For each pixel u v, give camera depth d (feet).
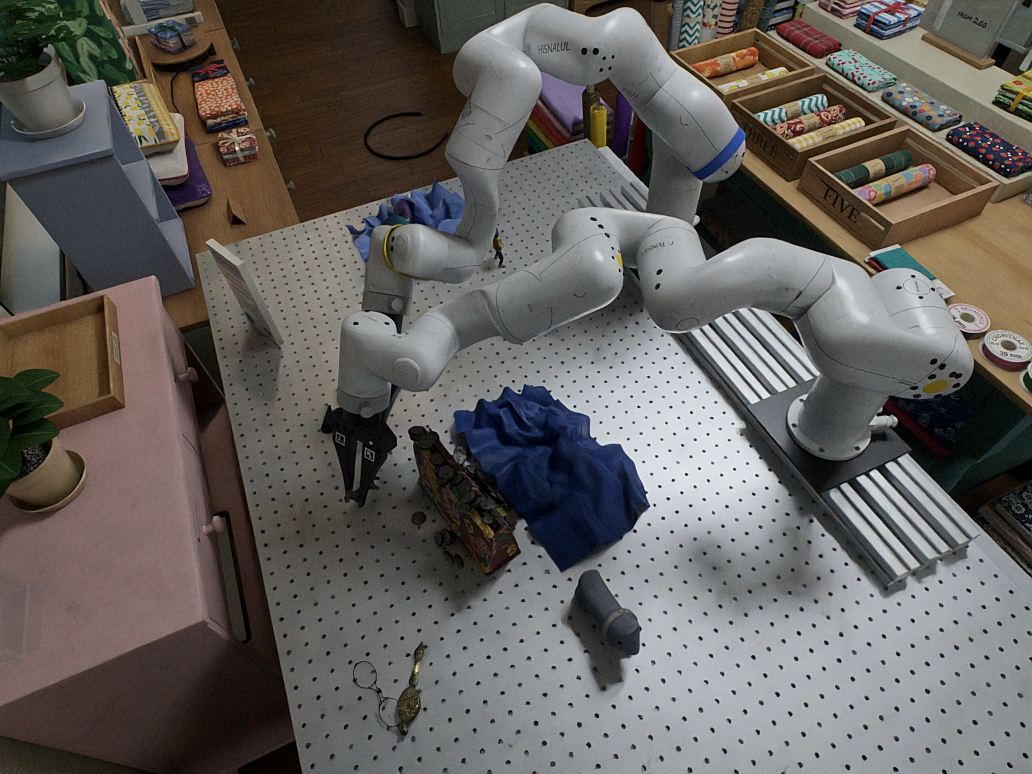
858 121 5.413
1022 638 2.876
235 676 3.761
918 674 2.802
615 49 2.772
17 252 6.226
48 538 3.303
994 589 3.009
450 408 3.763
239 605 4.398
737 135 3.291
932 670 2.809
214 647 3.388
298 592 3.129
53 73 4.596
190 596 3.085
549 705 2.780
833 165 5.114
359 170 10.000
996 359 4.035
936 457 5.801
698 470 3.447
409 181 9.774
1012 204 4.974
